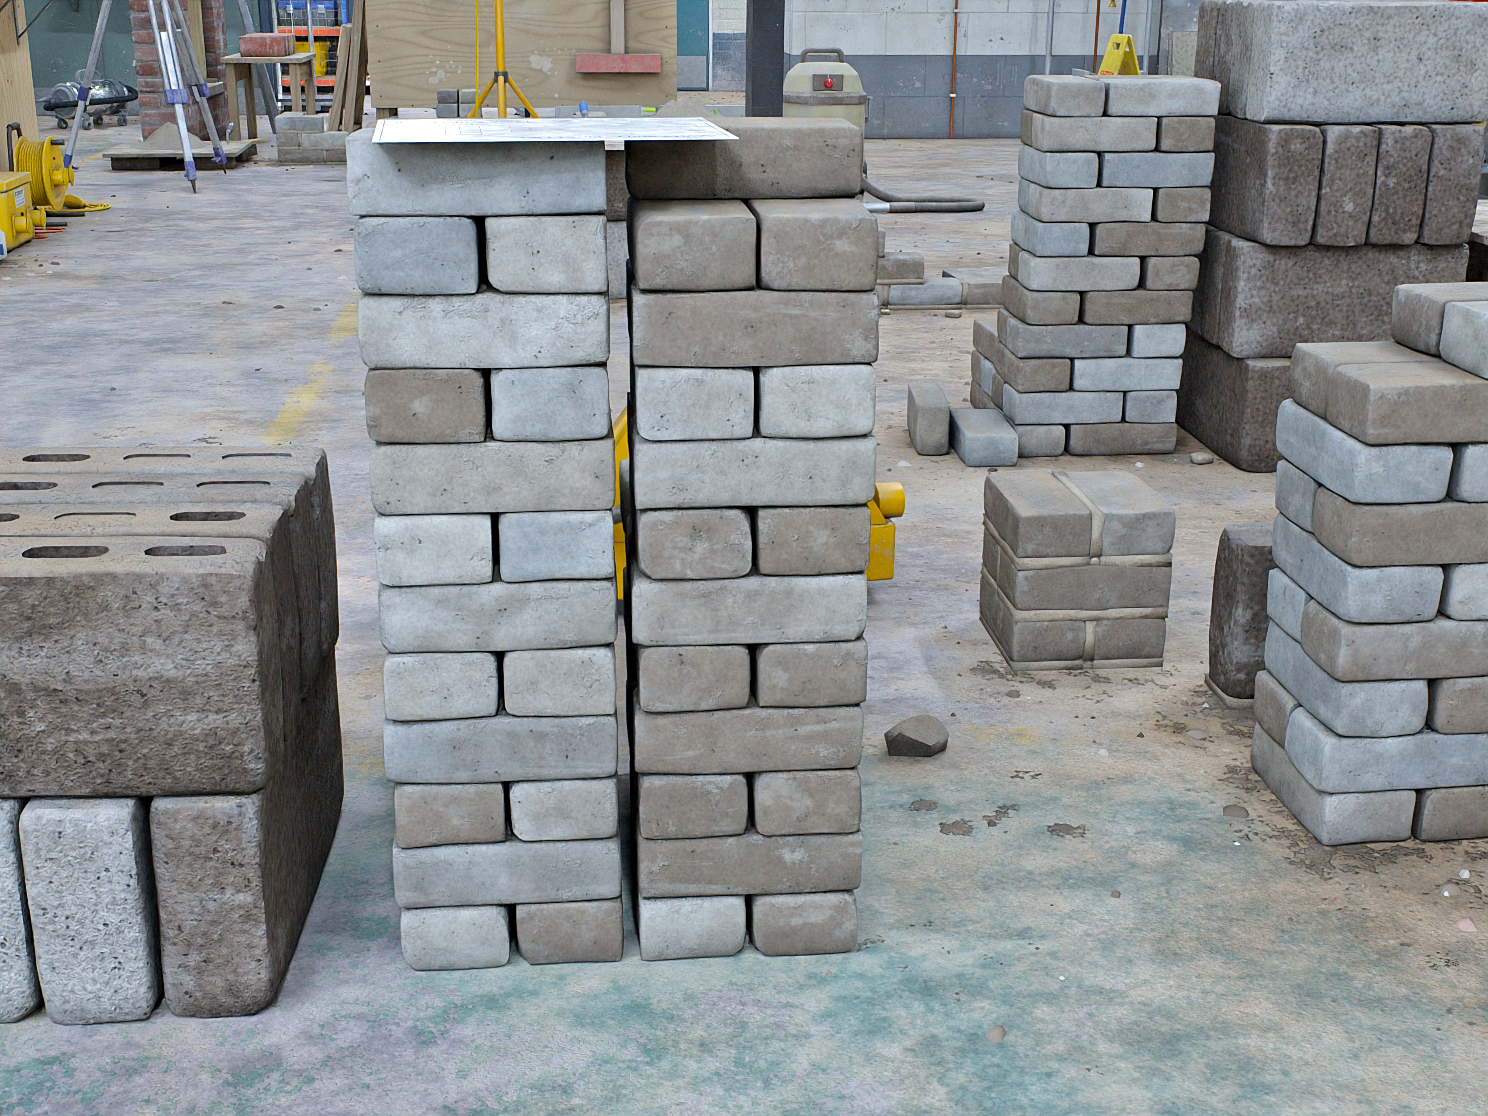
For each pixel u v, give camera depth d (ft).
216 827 5.219
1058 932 5.930
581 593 5.336
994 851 6.471
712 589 5.366
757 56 7.241
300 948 5.806
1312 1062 5.234
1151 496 8.171
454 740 5.437
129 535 5.328
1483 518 6.170
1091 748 7.329
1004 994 5.571
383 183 4.921
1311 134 10.733
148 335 15.318
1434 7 10.701
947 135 33.276
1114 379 11.560
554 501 5.251
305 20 42.766
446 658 5.346
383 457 5.158
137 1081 5.112
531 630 5.357
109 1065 5.185
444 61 31.672
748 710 5.510
